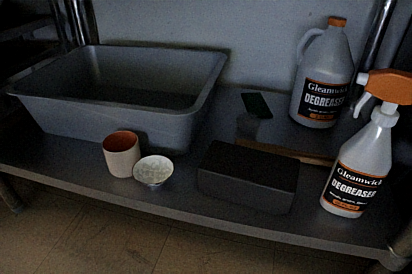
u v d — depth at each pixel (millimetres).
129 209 805
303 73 676
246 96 866
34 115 654
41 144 666
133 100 851
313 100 686
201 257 682
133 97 867
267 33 855
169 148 614
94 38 1023
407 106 654
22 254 663
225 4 832
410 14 706
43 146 659
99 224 756
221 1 829
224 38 903
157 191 547
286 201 466
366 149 400
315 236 461
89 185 555
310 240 466
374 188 430
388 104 361
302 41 651
